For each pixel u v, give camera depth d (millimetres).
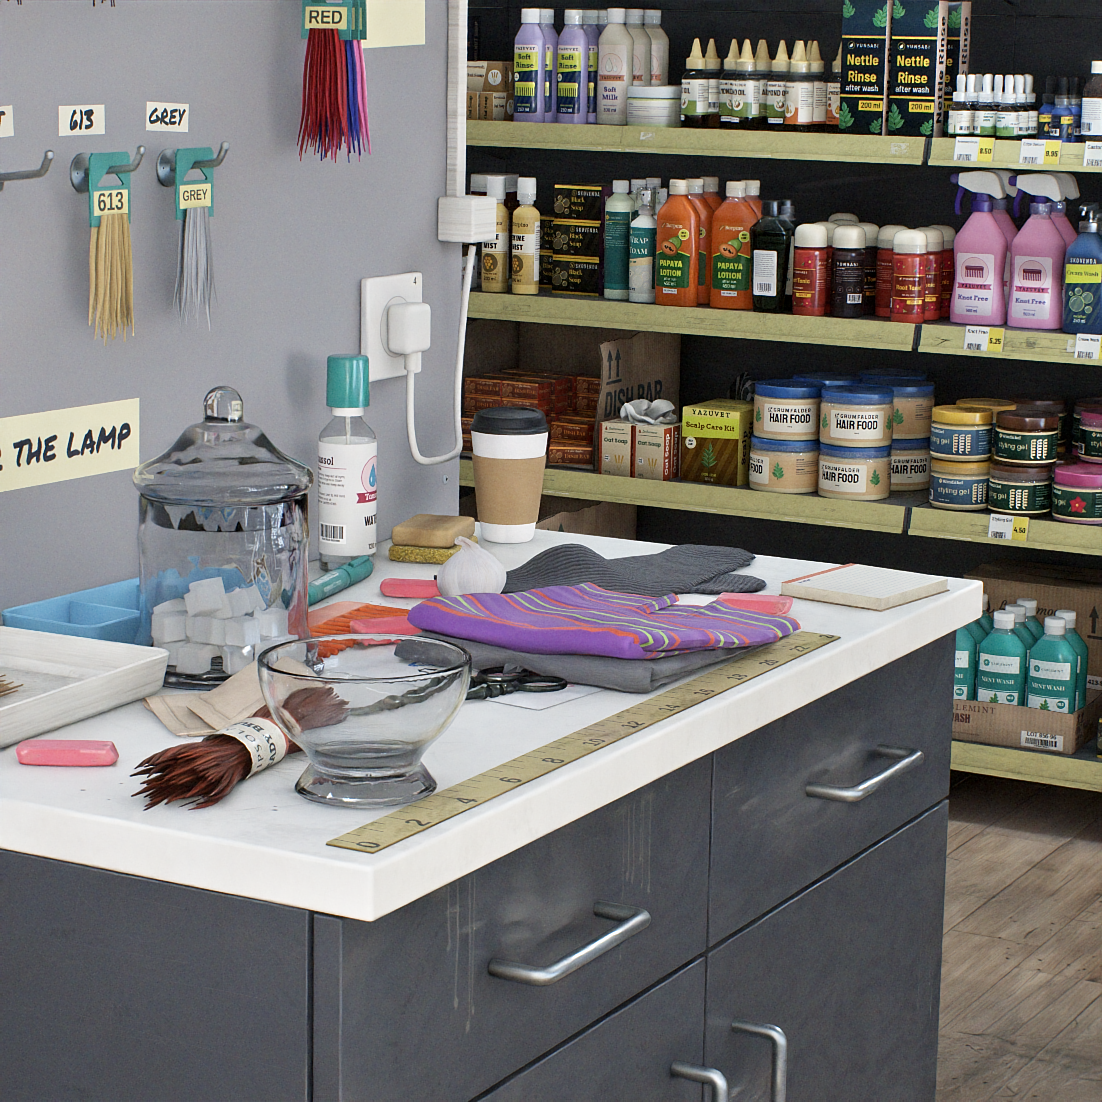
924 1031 2261
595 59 4918
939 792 2233
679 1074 1834
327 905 1456
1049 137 4501
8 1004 1574
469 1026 1589
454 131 2345
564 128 4818
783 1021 1998
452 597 1927
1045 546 4480
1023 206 4843
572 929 1690
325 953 1464
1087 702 4687
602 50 4860
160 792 1555
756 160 5072
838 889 2064
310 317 2199
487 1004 1605
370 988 1489
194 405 2076
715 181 4865
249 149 2103
